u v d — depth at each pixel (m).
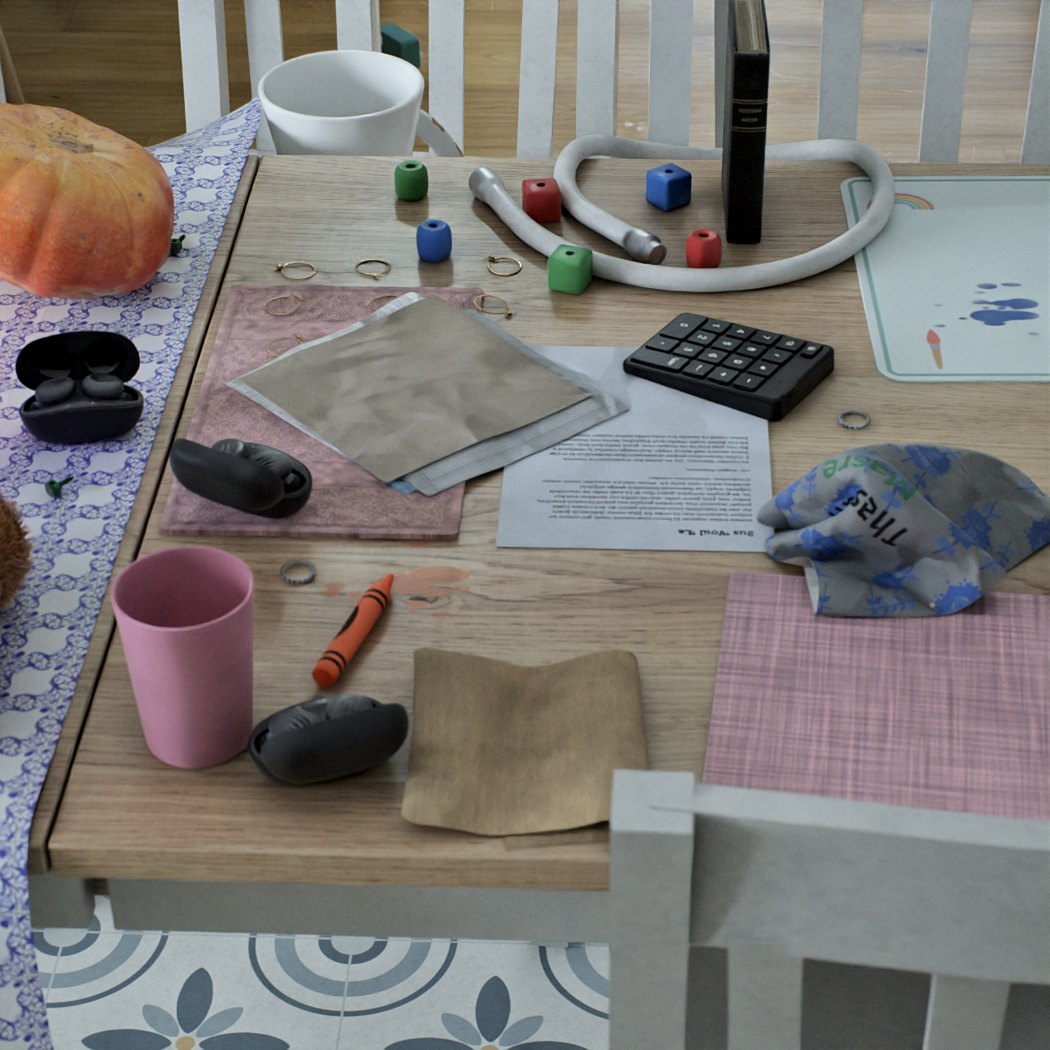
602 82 2.179
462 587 1.407
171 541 1.450
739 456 1.518
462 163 1.865
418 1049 2.109
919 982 1.545
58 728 1.305
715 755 1.279
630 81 3.770
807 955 1.027
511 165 1.861
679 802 0.997
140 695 1.258
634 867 1.000
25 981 1.246
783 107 3.685
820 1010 1.526
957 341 1.629
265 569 1.425
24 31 3.959
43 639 1.370
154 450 1.533
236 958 2.203
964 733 1.291
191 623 1.295
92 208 1.608
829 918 1.013
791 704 1.313
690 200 1.802
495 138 3.608
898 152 3.553
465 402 1.561
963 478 1.435
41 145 1.633
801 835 0.989
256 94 2.256
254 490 1.413
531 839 1.227
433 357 1.608
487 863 1.222
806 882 1.003
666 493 1.485
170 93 3.753
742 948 1.029
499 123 3.650
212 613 1.291
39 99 3.740
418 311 1.657
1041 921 0.993
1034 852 0.972
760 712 1.308
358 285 1.708
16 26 3.976
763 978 1.042
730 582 1.406
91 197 1.611
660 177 1.785
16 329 1.658
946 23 1.960
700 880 1.014
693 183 1.832
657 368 1.588
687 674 1.339
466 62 3.836
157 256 1.654
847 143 1.852
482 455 1.515
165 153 1.879
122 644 1.367
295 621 1.383
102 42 3.918
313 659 1.354
